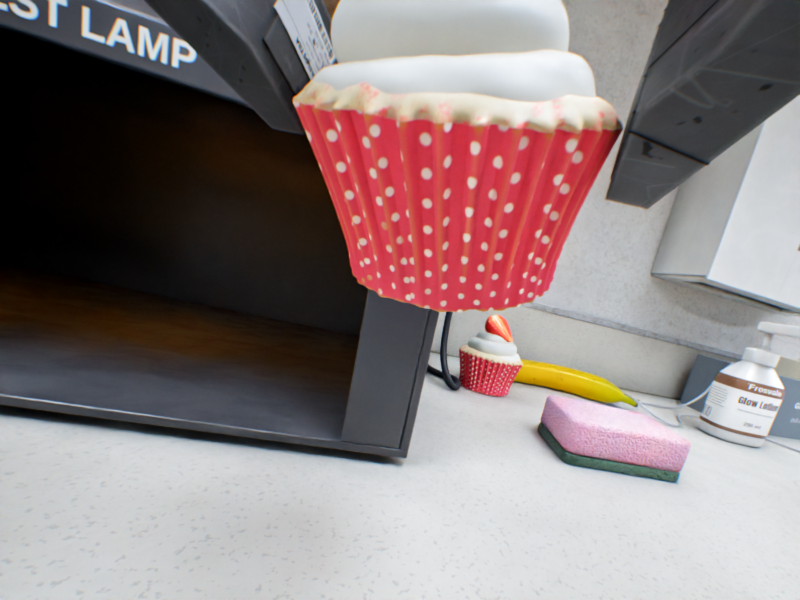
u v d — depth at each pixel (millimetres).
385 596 124
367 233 82
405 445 202
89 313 297
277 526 142
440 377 417
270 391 235
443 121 59
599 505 220
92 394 180
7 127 360
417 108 59
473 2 59
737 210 493
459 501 188
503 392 400
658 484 272
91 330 262
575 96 67
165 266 413
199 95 382
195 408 191
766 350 446
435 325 189
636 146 66
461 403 344
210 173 400
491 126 61
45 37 136
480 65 60
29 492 129
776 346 721
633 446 269
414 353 190
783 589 183
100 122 372
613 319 622
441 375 413
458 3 59
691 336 668
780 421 561
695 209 548
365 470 195
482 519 178
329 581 124
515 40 63
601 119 69
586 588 150
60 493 132
